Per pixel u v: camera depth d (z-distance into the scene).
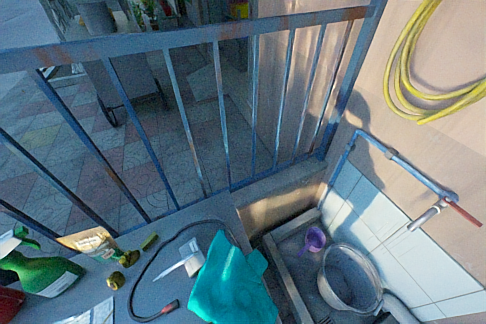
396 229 0.813
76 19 2.103
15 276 0.621
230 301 0.401
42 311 0.462
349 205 1.041
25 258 0.402
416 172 0.666
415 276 0.789
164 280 0.506
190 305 0.449
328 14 0.562
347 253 1.043
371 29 0.668
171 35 0.413
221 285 0.445
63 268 0.461
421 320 0.817
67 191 0.527
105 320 0.440
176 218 0.628
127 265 0.520
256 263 0.506
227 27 0.456
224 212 0.642
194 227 0.606
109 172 0.549
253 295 0.431
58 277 0.455
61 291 0.477
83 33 1.685
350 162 0.962
